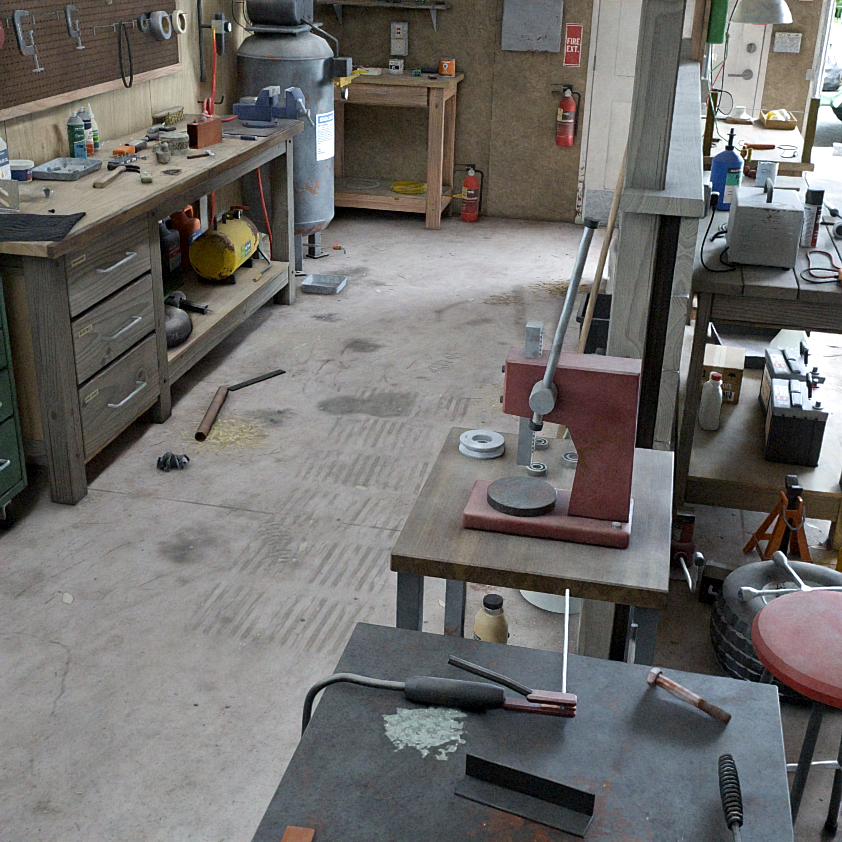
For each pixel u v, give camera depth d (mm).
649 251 2502
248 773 2603
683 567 3274
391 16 7212
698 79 4253
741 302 3373
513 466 2206
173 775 2590
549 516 1953
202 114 5418
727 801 1316
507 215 7556
